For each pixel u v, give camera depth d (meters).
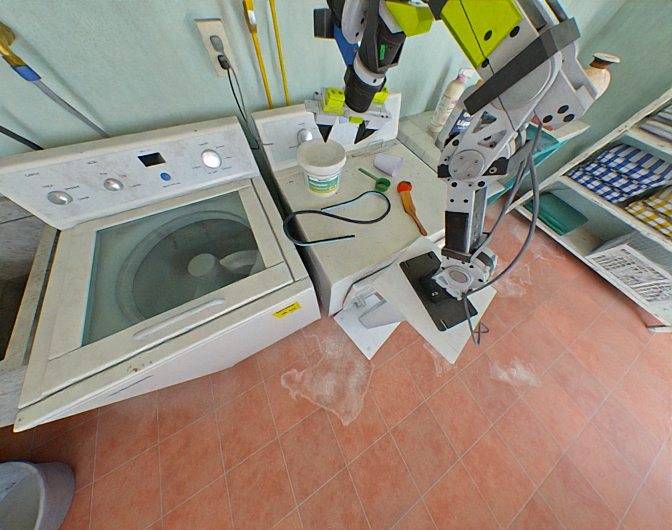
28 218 0.628
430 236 0.612
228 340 0.535
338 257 0.549
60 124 0.524
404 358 1.211
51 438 0.945
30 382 0.369
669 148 1.064
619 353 1.296
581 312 1.433
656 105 1.047
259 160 0.891
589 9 1.103
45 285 0.523
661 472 1.001
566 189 1.740
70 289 0.452
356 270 0.531
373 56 0.248
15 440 0.935
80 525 0.816
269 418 1.028
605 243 1.626
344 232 0.597
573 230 1.705
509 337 1.312
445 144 0.262
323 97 0.320
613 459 1.017
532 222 0.252
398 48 0.253
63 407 0.354
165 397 1.050
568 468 0.990
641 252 1.481
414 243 0.567
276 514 0.860
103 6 0.419
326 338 1.247
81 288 0.454
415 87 0.972
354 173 0.749
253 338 0.691
